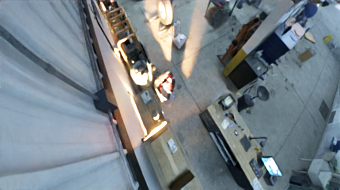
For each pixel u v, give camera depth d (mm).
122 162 696
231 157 2771
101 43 1652
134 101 2233
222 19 5298
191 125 3527
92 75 822
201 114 3301
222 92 3953
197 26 5041
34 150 224
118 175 579
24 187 153
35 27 372
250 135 2561
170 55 4419
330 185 2090
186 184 1060
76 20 884
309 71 4510
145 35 4740
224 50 4619
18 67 247
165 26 4795
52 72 362
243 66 3367
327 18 6674
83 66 723
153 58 4343
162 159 1175
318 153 3133
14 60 237
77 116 461
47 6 506
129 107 1723
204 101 3815
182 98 3825
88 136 483
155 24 4988
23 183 153
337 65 4881
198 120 3588
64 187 266
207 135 3437
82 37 924
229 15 5391
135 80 2817
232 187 2957
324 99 4029
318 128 3568
